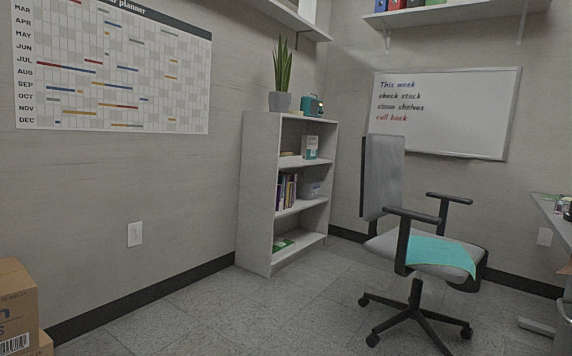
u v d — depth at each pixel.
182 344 1.309
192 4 1.534
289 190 2.084
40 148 1.104
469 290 1.949
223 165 1.872
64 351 1.219
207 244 1.856
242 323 1.478
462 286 1.957
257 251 1.955
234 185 1.979
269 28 2.043
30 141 1.077
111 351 1.238
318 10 2.515
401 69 2.380
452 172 2.229
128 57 1.312
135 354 1.233
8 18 0.985
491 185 2.100
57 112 1.130
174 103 1.529
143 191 1.459
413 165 2.379
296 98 2.431
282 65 1.907
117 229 1.381
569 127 1.855
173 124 1.541
